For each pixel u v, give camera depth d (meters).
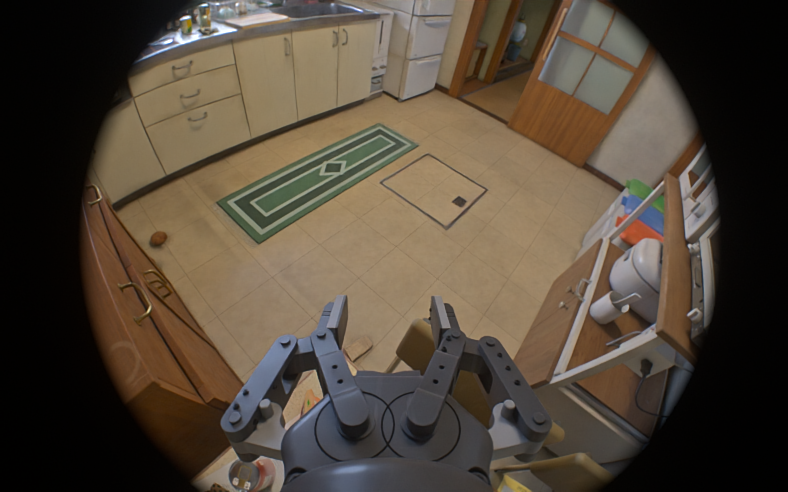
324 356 0.131
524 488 0.661
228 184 1.842
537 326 1.354
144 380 0.324
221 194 1.776
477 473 0.089
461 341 0.150
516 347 1.451
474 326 1.491
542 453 1.135
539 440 0.103
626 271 1.006
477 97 3.482
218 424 0.592
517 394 0.118
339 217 1.818
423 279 1.625
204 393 0.509
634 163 2.463
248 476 0.351
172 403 0.402
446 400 0.117
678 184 0.960
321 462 0.091
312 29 1.844
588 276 1.171
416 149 2.468
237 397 0.112
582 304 1.043
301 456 0.092
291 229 1.694
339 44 2.102
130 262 0.646
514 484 0.666
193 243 1.514
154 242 1.419
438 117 2.928
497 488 0.657
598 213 2.352
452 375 0.123
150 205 1.621
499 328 1.506
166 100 1.403
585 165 2.781
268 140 2.215
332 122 2.530
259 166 2.003
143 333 0.453
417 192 2.105
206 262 1.457
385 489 0.063
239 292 1.389
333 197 1.916
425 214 1.967
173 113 1.481
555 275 1.812
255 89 1.814
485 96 3.556
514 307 1.606
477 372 0.152
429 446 0.098
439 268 1.694
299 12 2.080
